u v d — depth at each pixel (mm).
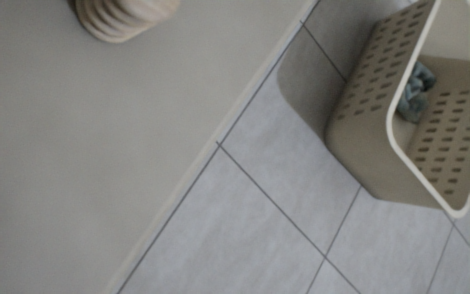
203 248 1243
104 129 157
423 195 1437
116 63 161
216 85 182
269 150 1389
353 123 1412
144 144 164
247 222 1326
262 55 196
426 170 1624
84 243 150
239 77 189
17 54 144
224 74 185
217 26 185
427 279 1750
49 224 145
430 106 1787
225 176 1298
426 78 1721
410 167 1329
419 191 1430
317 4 1546
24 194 142
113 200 156
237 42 190
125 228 158
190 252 1221
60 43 151
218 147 1293
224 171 1297
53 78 149
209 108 180
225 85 185
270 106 1404
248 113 1358
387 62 1477
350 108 1468
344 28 1609
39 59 147
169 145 169
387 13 1743
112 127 158
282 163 1413
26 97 144
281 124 1422
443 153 1626
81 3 152
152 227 164
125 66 162
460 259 1875
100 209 154
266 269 1349
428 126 1735
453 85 1780
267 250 1357
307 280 1430
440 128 1698
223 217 1284
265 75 1403
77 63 153
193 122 175
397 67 1420
